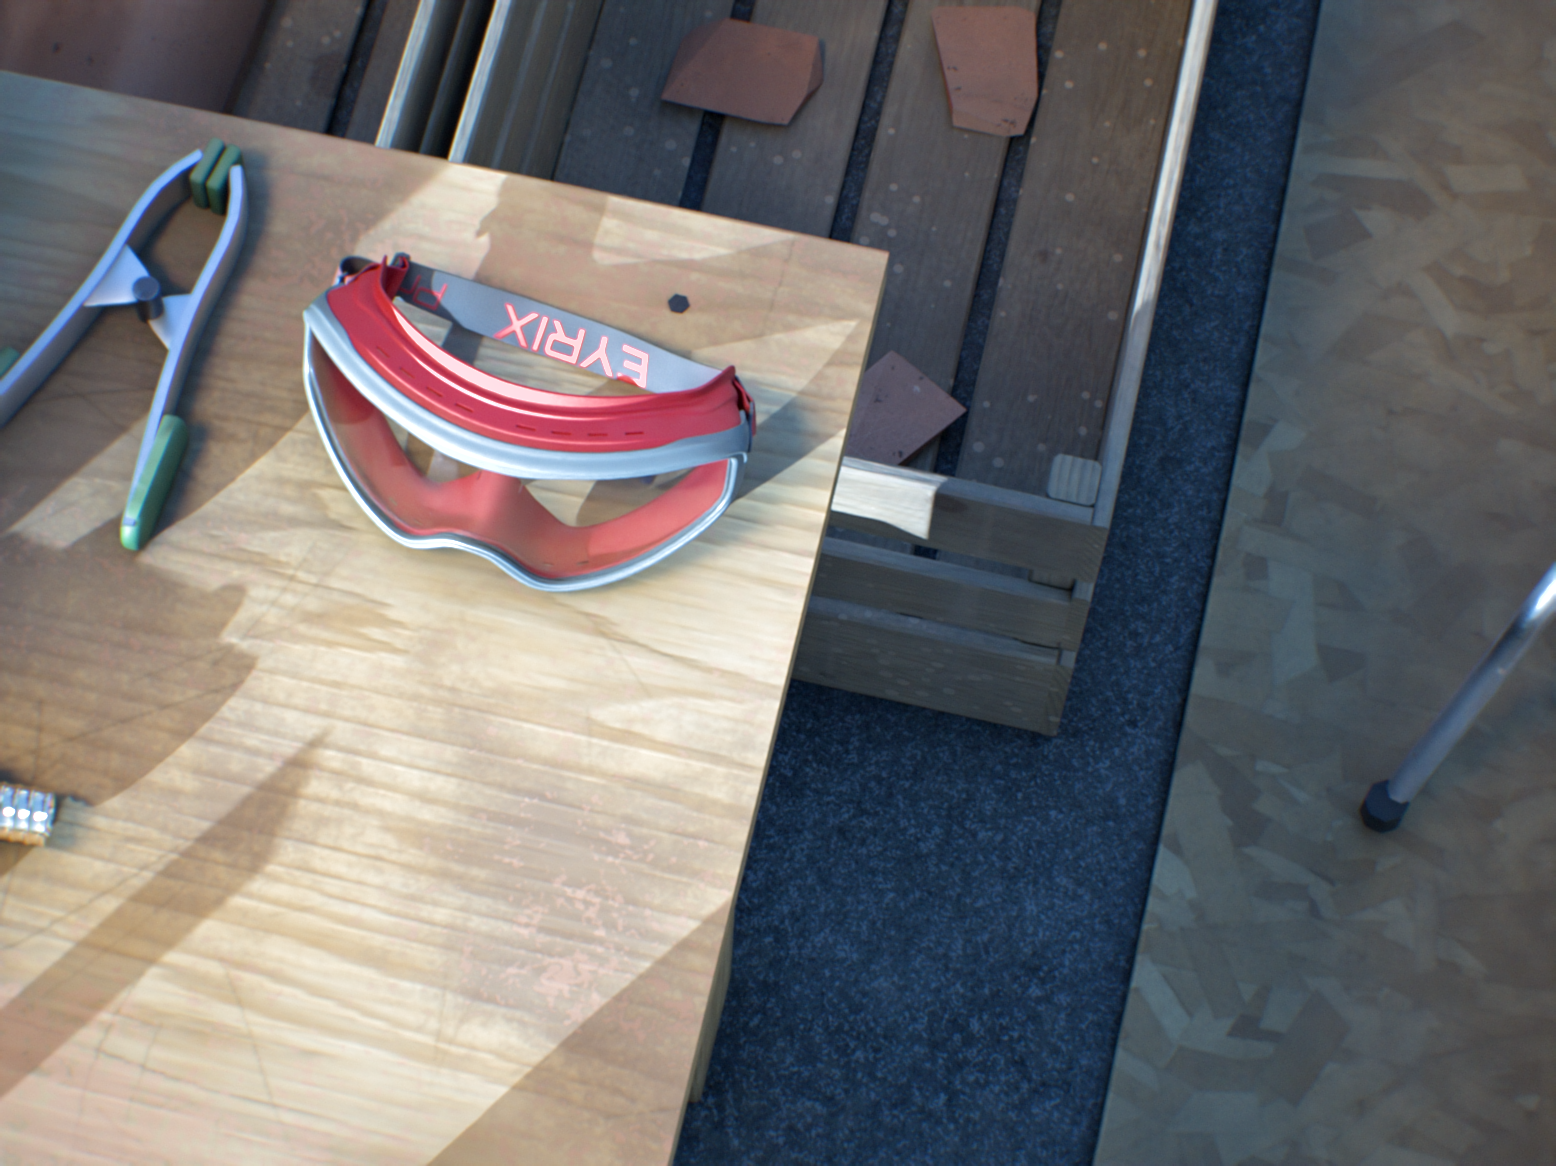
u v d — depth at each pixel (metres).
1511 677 2.313
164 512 1.416
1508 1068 2.219
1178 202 2.442
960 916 2.257
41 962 1.348
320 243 1.460
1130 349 2.066
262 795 1.374
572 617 1.404
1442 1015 2.231
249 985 1.347
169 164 1.471
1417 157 2.449
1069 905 2.261
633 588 1.409
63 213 1.462
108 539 1.411
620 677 1.395
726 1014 2.230
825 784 2.286
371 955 1.353
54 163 1.470
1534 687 2.311
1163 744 2.301
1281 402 2.379
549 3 2.264
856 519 2.086
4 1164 1.320
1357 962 2.242
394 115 2.109
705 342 1.448
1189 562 2.347
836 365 1.445
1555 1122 2.207
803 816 2.278
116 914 1.356
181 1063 1.336
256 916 1.357
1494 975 2.241
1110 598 2.336
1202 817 2.274
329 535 1.414
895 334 2.389
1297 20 2.496
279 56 2.455
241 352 1.441
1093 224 2.422
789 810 2.279
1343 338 2.397
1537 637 2.112
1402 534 2.347
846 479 2.043
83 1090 1.331
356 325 1.376
